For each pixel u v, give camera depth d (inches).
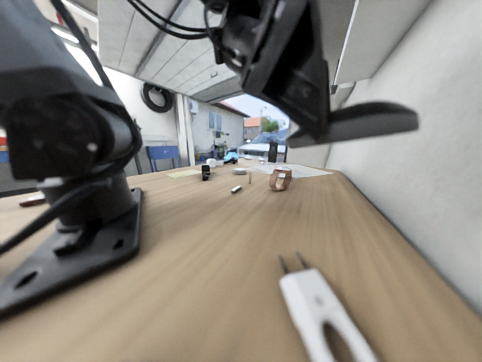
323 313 2.26
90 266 3.01
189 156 113.74
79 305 2.49
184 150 115.04
